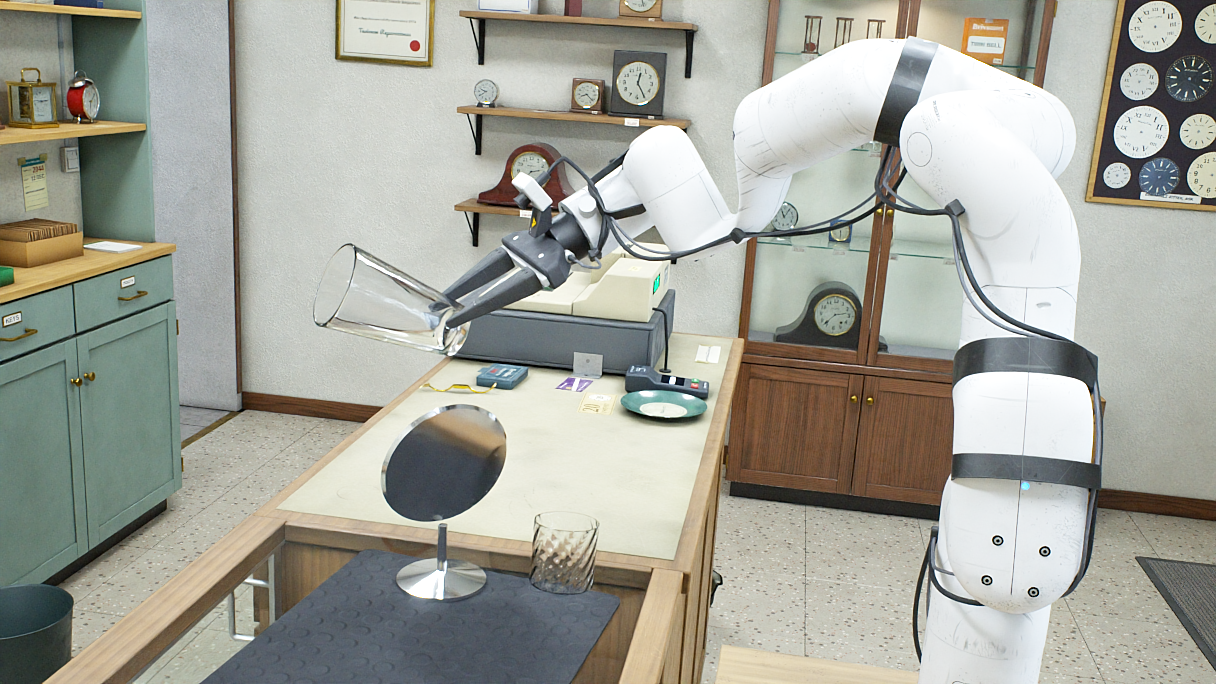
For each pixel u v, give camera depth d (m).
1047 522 0.812
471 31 4.303
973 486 0.825
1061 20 3.942
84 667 1.176
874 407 3.990
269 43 4.451
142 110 3.476
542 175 1.203
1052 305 0.854
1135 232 4.066
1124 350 4.169
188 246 4.662
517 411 2.082
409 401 2.102
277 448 4.414
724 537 3.846
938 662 0.948
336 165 4.522
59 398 3.094
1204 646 3.288
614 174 1.226
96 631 3.013
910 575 3.643
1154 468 4.252
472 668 1.209
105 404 3.310
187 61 4.474
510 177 4.229
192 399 4.828
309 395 4.784
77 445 3.188
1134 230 4.064
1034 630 0.919
